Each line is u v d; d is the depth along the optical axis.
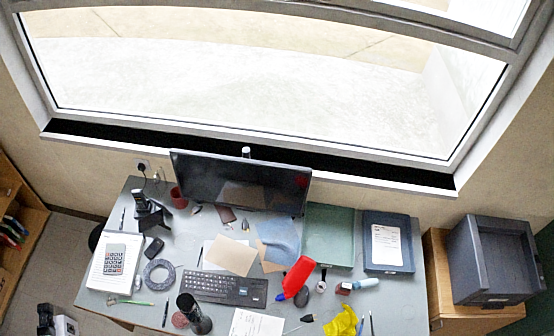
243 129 1.509
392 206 1.596
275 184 1.243
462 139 1.361
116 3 1.025
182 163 1.217
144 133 1.527
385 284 1.401
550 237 1.508
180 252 1.432
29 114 1.391
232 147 1.508
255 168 1.183
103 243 1.381
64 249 2.098
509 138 1.131
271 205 1.363
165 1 1.014
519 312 1.382
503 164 1.248
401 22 0.975
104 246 1.372
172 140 1.510
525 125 1.064
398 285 1.400
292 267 1.306
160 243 1.430
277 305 1.316
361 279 1.412
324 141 1.502
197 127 1.505
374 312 1.316
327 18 1.009
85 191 1.920
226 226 1.538
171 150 1.190
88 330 1.769
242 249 1.468
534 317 1.479
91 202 2.028
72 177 1.808
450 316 1.383
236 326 1.244
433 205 1.547
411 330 1.265
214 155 1.167
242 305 1.293
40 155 1.671
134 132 1.527
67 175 1.799
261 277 1.391
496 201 1.455
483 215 1.453
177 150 1.170
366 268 1.398
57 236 2.155
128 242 1.399
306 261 1.281
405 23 0.975
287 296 1.310
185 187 1.345
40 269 1.971
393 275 1.431
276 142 1.512
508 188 1.365
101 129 1.527
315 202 1.601
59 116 1.549
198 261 1.408
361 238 1.546
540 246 1.582
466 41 0.975
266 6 1.002
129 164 1.609
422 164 1.492
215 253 1.443
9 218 1.861
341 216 1.614
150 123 1.514
